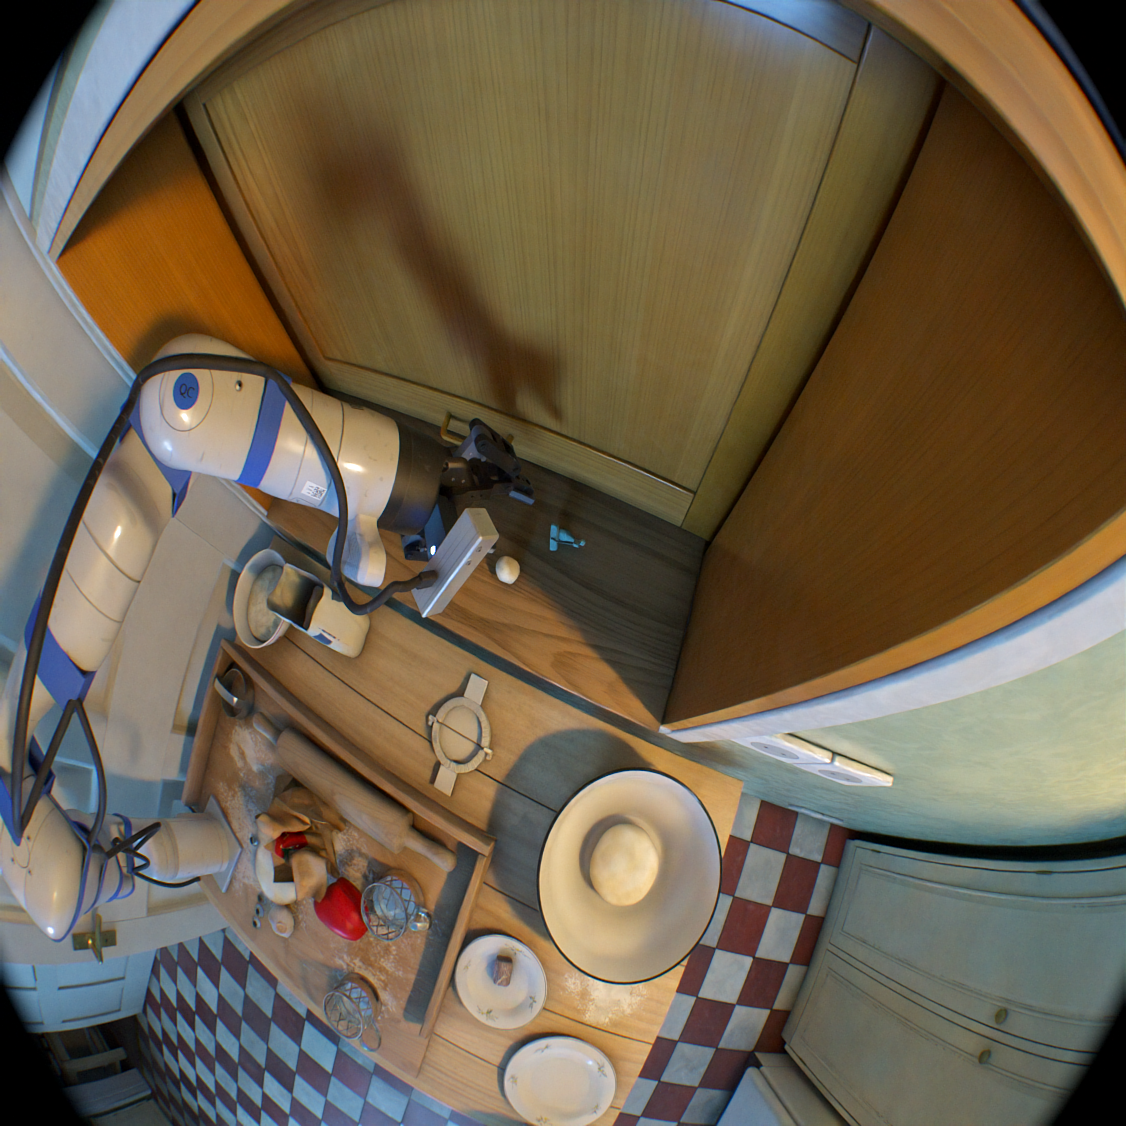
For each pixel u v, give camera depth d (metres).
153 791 0.499
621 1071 0.466
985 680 0.086
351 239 0.335
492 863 0.576
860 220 0.161
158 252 0.229
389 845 0.518
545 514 0.549
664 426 0.408
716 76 0.142
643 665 0.495
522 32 0.150
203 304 0.326
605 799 0.575
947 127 0.071
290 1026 0.978
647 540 0.538
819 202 0.168
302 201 0.298
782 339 0.260
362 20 0.141
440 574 0.328
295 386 0.236
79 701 0.112
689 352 0.319
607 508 0.551
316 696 0.644
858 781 0.323
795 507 0.237
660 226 0.239
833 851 1.198
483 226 0.289
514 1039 0.487
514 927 0.547
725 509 0.463
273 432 0.214
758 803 1.270
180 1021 0.833
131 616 0.436
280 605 0.555
